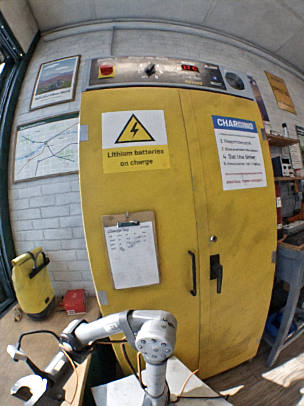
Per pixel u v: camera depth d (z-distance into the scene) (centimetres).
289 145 113.3
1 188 77.2
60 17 72.7
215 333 54.1
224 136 55.6
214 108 55.4
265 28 91.0
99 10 79.7
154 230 48.9
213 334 54.0
